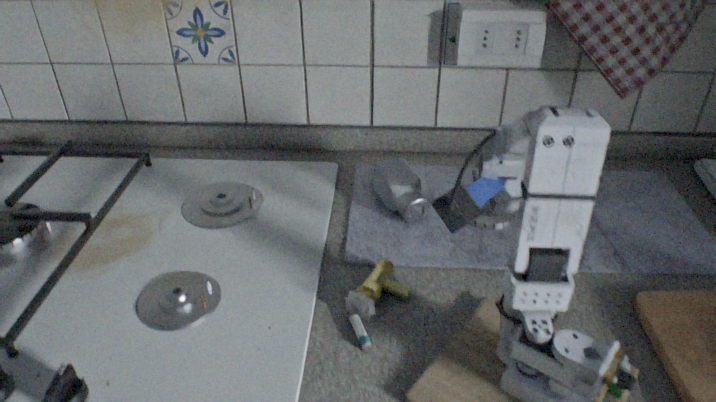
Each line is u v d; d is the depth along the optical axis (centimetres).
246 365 54.8
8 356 55.4
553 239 44.9
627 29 70.9
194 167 86.4
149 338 57.8
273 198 79.0
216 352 56.2
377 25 79.6
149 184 82.5
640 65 73.4
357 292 58.9
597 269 66.1
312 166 86.2
